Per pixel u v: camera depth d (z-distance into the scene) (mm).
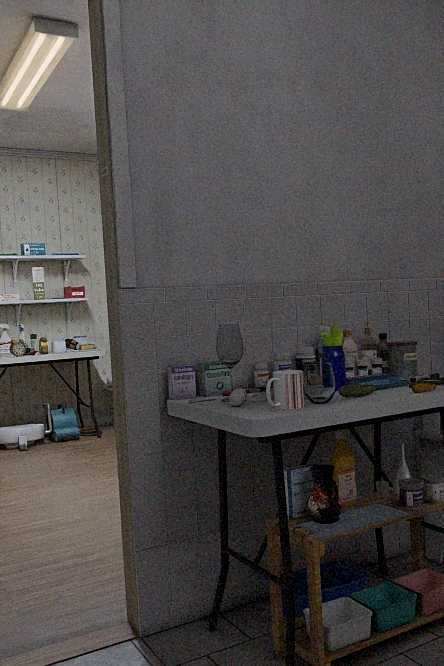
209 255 2107
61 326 5794
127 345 1960
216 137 2117
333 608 1820
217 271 2122
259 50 2197
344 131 2379
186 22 2062
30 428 5091
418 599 1852
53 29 3230
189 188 2070
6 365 5017
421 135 2571
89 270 5917
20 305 5462
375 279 2457
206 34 2097
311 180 2307
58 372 5452
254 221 2191
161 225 2023
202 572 2090
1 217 5536
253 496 2186
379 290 2455
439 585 1966
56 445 5146
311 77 2304
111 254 1983
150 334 1997
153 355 2002
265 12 2208
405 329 2521
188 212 2069
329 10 2342
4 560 2702
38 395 5698
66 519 3212
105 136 1958
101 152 2000
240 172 2163
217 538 2117
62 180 5791
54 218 5758
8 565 2644
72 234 5838
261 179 2203
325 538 1652
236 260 2157
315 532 1697
